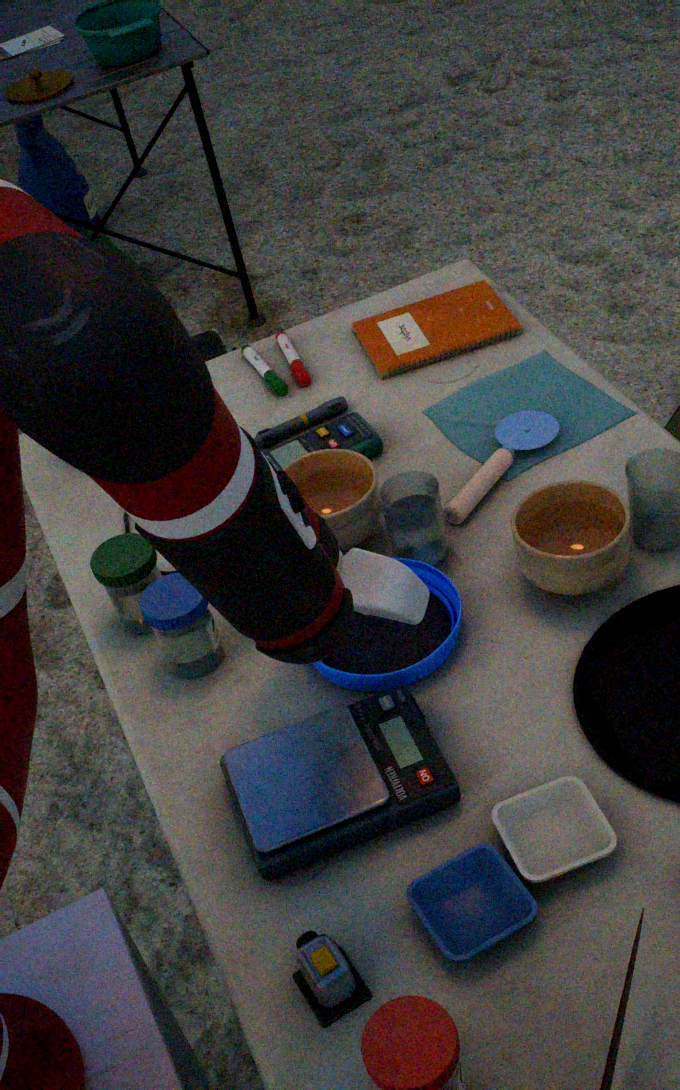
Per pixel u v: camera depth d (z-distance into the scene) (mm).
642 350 3014
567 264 3347
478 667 1388
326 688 1406
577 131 3877
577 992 1101
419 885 1179
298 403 1809
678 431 2111
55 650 2630
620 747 1276
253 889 1234
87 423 680
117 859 2218
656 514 1512
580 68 4191
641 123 3838
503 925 1156
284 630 953
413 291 1970
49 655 2623
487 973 1128
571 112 3975
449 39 4562
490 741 1312
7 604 955
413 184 3824
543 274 3333
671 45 4188
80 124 4610
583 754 1279
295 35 4858
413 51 4544
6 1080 1056
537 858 1200
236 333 3397
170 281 3664
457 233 3567
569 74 4174
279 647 995
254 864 1255
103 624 1547
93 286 670
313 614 958
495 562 1502
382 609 1222
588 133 3854
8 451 887
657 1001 1082
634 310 3139
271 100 4461
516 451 1642
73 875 2211
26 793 2365
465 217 3624
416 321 1887
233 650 1475
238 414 1816
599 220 3478
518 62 4314
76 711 2494
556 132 3897
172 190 4089
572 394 1708
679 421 2128
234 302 3515
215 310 3502
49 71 2967
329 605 980
